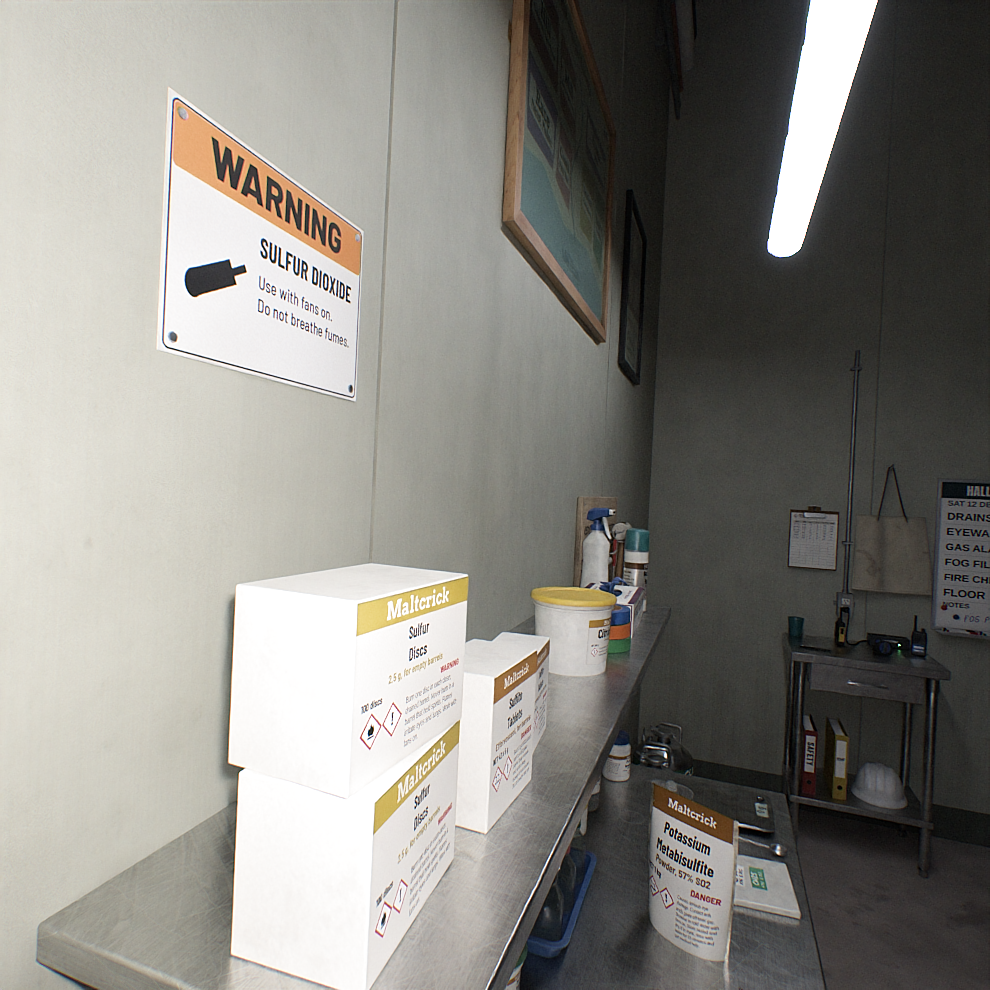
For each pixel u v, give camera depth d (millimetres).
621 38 2093
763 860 1217
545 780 614
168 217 456
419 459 853
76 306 397
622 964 947
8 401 362
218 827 505
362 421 715
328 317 642
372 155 709
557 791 593
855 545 3163
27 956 387
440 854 449
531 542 1376
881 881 2678
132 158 429
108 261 416
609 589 1331
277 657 365
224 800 539
